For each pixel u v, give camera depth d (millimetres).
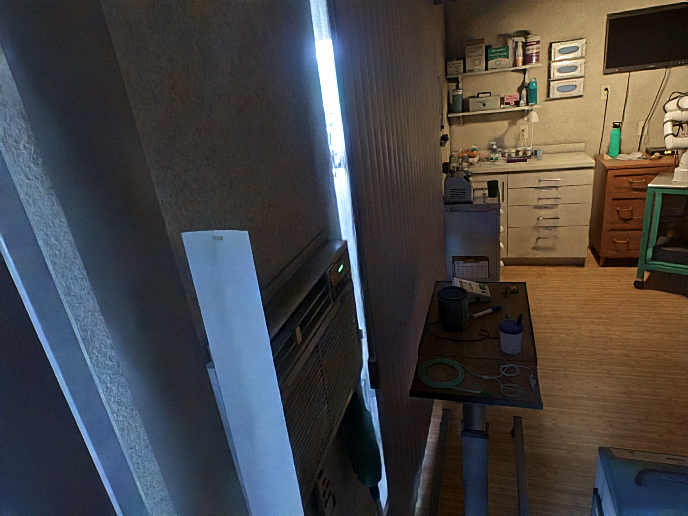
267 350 548
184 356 465
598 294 3298
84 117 356
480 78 3808
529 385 1337
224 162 647
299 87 900
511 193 3660
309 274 848
